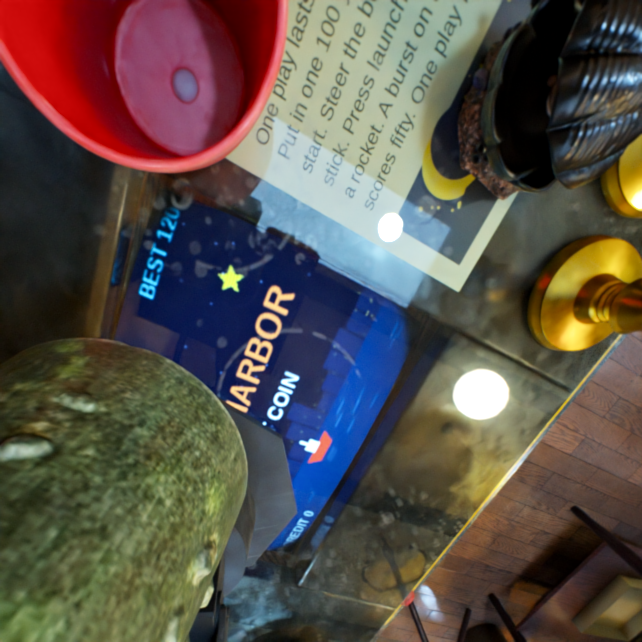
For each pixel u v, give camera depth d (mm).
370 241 261
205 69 198
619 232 278
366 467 362
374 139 233
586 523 1260
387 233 259
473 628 1609
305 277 303
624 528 1417
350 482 384
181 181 233
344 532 395
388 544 412
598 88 152
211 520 62
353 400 362
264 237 287
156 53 193
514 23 214
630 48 147
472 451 362
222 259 290
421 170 244
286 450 378
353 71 216
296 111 222
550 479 1248
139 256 285
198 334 313
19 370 58
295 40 207
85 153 220
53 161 220
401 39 212
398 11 206
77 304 259
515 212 263
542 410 348
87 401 52
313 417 364
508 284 287
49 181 224
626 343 1031
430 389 324
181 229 279
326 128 227
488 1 208
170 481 54
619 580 1264
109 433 51
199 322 309
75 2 161
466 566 1417
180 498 54
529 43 181
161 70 196
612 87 152
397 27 209
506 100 192
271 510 349
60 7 154
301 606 446
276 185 238
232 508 74
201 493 60
